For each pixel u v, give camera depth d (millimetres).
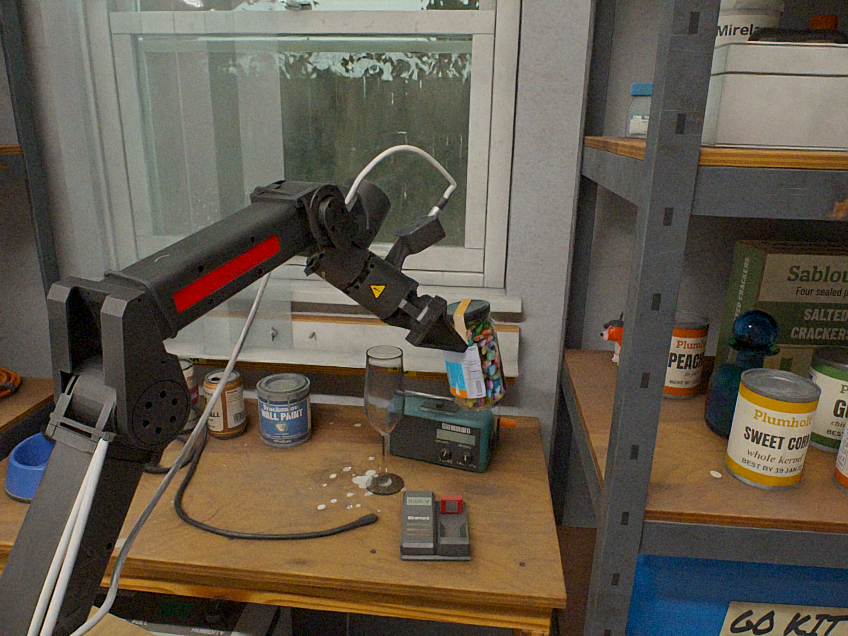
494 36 1021
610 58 893
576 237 977
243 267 512
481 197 1074
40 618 381
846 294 813
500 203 1070
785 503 616
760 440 629
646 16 917
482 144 1046
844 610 727
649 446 579
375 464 968
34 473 846
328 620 1344
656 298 534
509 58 996
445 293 1080
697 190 507
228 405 1016
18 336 1204
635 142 650
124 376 405
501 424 930
